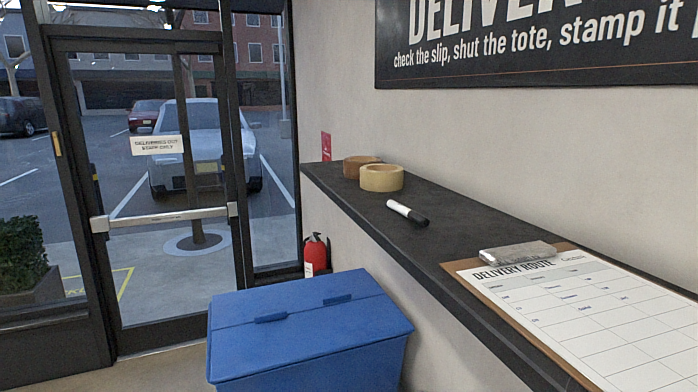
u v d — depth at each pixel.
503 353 0.354
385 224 0.655
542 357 0.329
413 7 0.954
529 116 0.642
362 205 0.764
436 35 0.869
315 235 1.993
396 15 1.044
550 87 0.596
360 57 1.351
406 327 1.070
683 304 0.398
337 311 1.149
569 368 0.311
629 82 0.474
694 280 0.435
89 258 2.284
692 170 0.426
